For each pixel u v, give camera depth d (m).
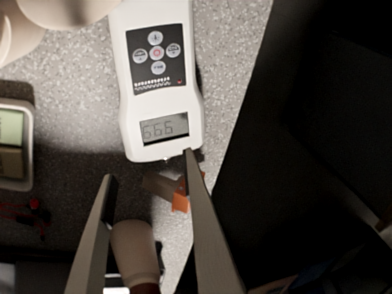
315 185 2.092
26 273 0.268
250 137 1.557
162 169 0.308
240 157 1.614
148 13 0.186
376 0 1.310
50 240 0.309
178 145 0.261
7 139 0.210
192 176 0.116
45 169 0.255
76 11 0.103
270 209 2.030
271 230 2.221
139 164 0.294
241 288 0.069
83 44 0.207
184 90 0.232
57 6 0.098
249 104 1.430
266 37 1.246
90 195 0.293
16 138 0.214
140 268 0.277
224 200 1.776
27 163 0.240
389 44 1.561
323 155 1.246
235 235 2.060
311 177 2.005
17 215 0.271
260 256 2.438
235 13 0.237
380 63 0.914
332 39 1.169
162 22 0.194
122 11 0.178
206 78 0.266
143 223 0.337
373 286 2.370
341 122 1.143
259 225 2.102
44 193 0.270
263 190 1.865
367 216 3.124
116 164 0.284
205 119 0.292
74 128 0.245
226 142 0.319
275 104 1.490
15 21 0.119
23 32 0.134
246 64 0.272
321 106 1.265
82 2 0.102
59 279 0.283
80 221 0.309
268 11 0.246
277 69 1.368
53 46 0.197
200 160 0.320
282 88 1.446
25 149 0.232
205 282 0.075
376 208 0.924
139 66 0.207
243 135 1.531
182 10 0.193
